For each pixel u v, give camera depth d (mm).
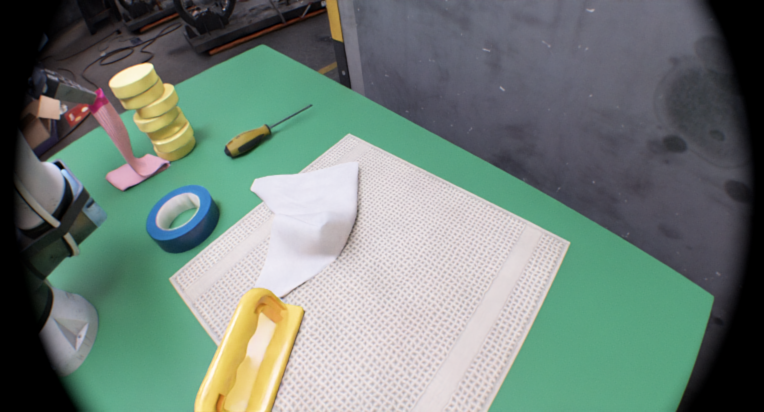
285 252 483
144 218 576
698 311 377
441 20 687
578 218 500
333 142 679
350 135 685
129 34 4016
